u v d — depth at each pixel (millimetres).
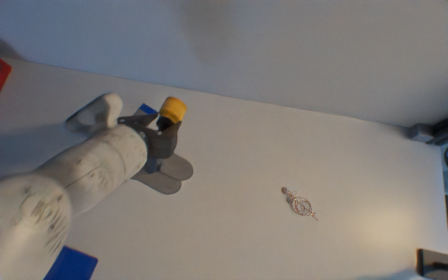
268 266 559
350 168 633
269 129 680
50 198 184
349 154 646
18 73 781
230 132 681
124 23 538
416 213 588
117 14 517
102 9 514
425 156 637
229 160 653
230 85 669
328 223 587
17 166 668
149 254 577
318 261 559
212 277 555
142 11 495
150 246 584
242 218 599
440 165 627
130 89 744
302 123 683
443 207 591
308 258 562
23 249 162
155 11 487
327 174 630
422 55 444
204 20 481
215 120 696
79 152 254
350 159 641
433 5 360
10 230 158
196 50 567
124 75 746
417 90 529
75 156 248
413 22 391
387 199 602
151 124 699
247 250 573
